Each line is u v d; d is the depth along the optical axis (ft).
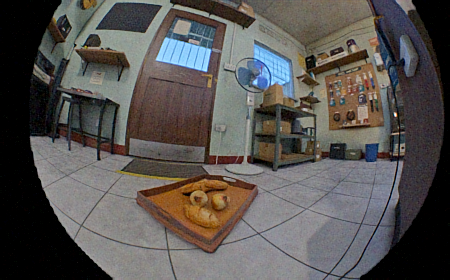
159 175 2.438
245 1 6.111
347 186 1.953
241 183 2.360
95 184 0.961
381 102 3.990
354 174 2.622
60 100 1.499
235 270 0.461
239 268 0.487
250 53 6.166
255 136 5.652
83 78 2.315
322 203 1.541
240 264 0.540
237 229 1.110
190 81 4.566
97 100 2.008
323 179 2.800
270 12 6.775
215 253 0.670
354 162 4.184
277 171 4.050
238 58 5.754
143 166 2.708
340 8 4.533
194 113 4.528
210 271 0.422
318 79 8.315
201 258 0.571
